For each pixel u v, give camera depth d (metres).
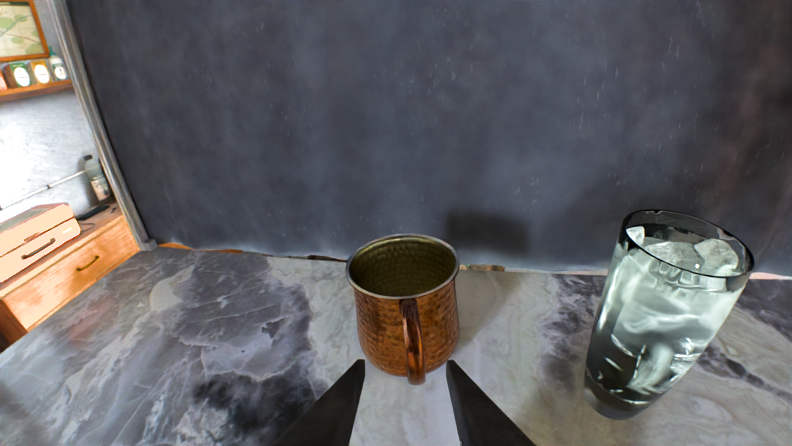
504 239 0.372
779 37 0.187
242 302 0.371
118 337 0.319
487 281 0.368
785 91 0.204
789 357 0.196
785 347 0.206
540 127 0.298
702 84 0.231
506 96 0.293
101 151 0.424
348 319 0.334
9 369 0.265
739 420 0.168
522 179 0.329
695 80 0.232
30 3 0.867
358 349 0.296
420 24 0.272
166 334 0.324
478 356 0.275
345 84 0.322
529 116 0.296
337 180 0.378
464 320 0.317
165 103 0.377
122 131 0.427
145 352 0.298
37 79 0.911
